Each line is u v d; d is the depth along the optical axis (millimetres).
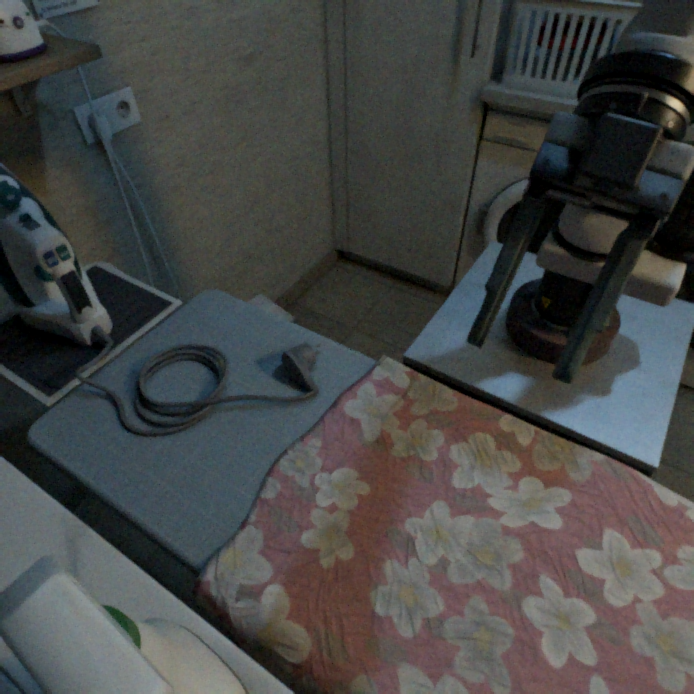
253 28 1436
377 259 2246
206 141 1449
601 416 714
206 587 528
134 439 660
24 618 186
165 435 664
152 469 628
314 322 2120
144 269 1437
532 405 730
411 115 1724
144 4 1141
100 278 908
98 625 184
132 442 657
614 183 267
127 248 1358
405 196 1948
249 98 1527
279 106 1656
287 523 575
